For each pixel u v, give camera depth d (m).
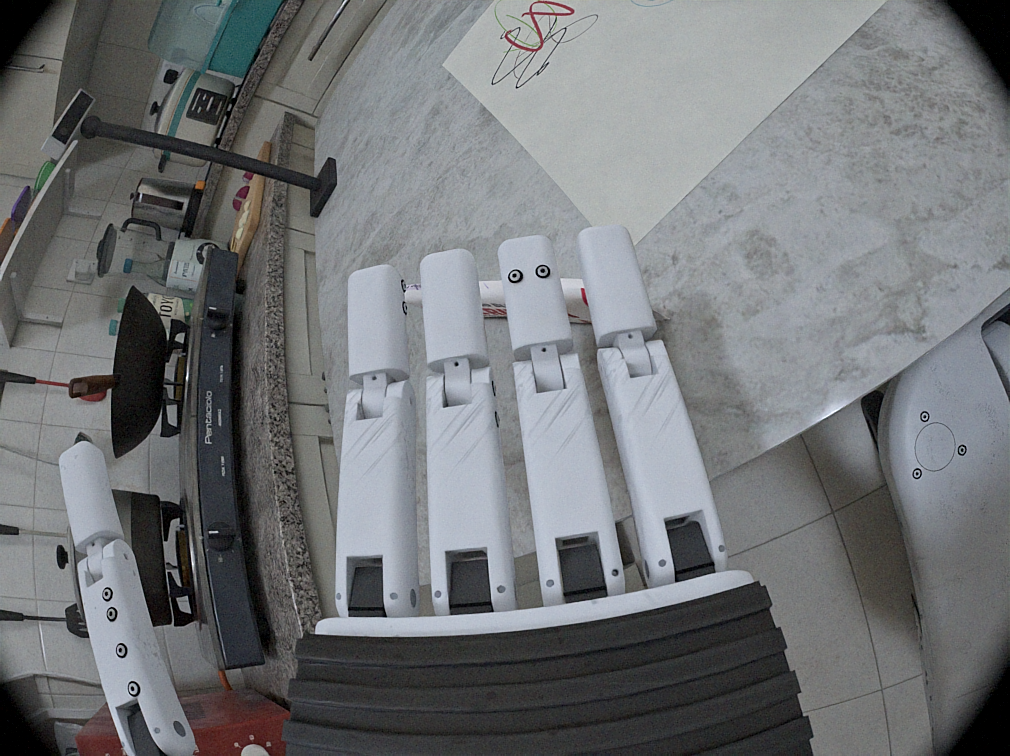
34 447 0.561
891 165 0.097
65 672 0.397
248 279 0.683
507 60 0.257
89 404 0.709
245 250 0.739
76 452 0.076
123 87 0.851
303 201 0.748
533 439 0.083
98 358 0.767
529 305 0.096
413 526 0.085
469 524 0.076
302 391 0.550
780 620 0.628
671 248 0.165
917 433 0.283
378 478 0.083
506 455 0.221
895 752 0.352
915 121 0.086
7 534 0.425
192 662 0.616
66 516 0.565
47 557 0.491
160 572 0.437
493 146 0.256
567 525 0.073
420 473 0.274
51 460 0.585
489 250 0.247
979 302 0.076
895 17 0.080
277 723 0.331
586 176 0.199
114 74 0.790
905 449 0.291
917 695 0.372
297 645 0.054
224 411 0.547
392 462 0.085
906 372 0.303
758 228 0.138
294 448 0.501
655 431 0.080
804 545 0.628
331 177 0.460
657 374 0.087
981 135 0.066
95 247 0.851
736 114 0.142
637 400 0.084
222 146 0.795
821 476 0.626
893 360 0.100
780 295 0.131
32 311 0.648
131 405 0.526
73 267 0.773
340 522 0.080
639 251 0.176
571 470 0.079
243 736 0.296
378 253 0.351
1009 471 0.197
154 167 1.107
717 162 0.150
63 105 0.639
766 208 0.135
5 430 0.512
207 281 0.624
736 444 0.139
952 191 0.080
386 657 0.052
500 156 0.249
